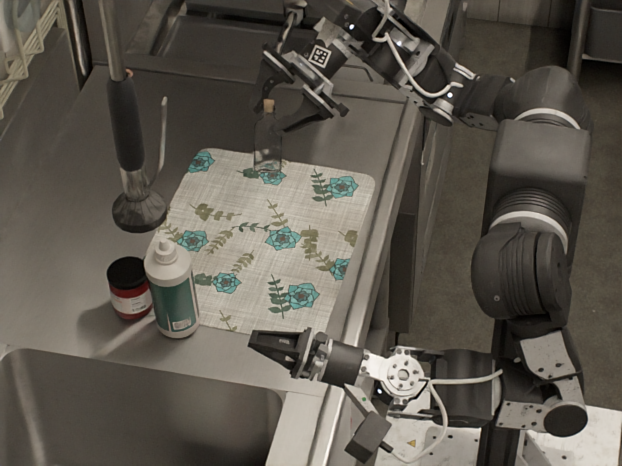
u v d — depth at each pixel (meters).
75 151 2.283
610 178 3.389
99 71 2.443
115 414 2.037
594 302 3.084
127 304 1.971
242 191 2.201
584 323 3.038
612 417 2.256
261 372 1.926
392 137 2.297
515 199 1.574
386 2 1.742
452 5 2.644
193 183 2.217
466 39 3.823
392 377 1.601
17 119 2.133
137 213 1.427
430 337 3.014
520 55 3.765
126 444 2.088
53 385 2.019
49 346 1.967
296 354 1.601
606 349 2.981
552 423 1.639
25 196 2.203
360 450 1.588
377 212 2.133
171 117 2.345
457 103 1.904
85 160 2.266
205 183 2.216
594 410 2.267
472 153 3.466
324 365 1.610
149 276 1.872
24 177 2.198
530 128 1.623
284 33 2.588
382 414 2.860
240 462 2.053
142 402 1.999
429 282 3.137
